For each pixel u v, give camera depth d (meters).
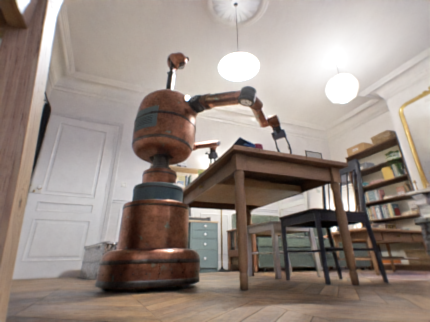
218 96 1.658
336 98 3.568
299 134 5.690
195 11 3.064
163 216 1.416
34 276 3.086
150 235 1.362
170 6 3.004
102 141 4.014
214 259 3.577
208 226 3.715
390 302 0.851
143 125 1.655
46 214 3.343
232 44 3.519
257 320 0.596
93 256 2.755
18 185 0.244
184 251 1.367
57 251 3.272
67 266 3.267
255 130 5.285
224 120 5.050
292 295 1.026
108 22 3.195
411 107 4.022
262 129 5.348
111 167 3.931
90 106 4.161
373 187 4.637
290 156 1.551
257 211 4.597
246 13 3.059
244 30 3.316
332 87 3.543
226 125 5.051
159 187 1.512
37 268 3.123
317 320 0.592
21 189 0.251
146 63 3.831
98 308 0.817
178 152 1.673
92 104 4.186
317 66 3.946
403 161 4.059
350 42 3.538
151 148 1.626
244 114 5.069
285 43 3.522
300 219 1.805
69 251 3.331
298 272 3.178
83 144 3.857
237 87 4.370
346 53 3.719
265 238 3.441
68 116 3.961
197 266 1.427
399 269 3.930
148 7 3.014
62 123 3.815
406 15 3.179
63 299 1.072
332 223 2.062
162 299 0.972
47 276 3.143
